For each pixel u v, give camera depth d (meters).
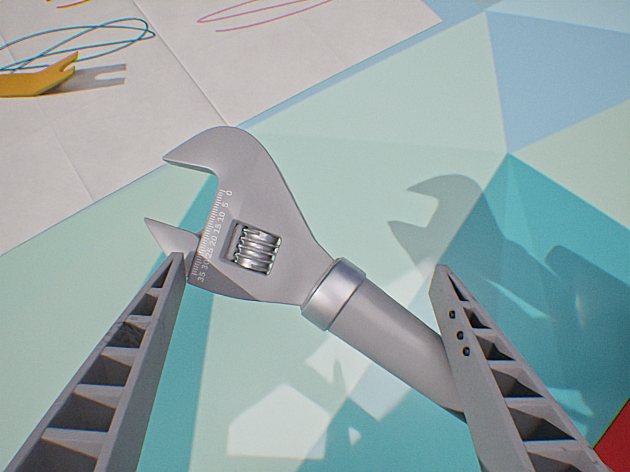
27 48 0.338
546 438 0.114
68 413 0.105
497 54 0.380
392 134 0.338
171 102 0.330
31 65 0.332
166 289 0.142
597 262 0.314
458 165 0.333
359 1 0.387
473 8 0.399
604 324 0.297
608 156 0.351
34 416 0.244
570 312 0.298
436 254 0.305
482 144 0.343
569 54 0.390
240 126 0.328
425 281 0.297
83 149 0.309
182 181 0.308
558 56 0.388
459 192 0.325
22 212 0.288
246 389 0.262
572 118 0.362
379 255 0.301
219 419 0.254
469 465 0.257
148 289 0.141
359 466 0.252
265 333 0.275
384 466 0.253
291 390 0.264
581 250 0.317
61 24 0.349
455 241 0.310
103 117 0.320
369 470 0.251
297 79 0.348
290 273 0.161
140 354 0.118
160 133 0.319
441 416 0.266
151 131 0.319
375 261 0.299
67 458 0.099
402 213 0.314
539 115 0.359
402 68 0.363
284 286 0.161
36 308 0.267
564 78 0.378
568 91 0.373
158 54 0.346
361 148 0.331
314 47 0.362
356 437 0.257
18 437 0.239
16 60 0.333
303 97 0.343
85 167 0.304
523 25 0.398
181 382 0.260
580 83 0.378
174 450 0.246
